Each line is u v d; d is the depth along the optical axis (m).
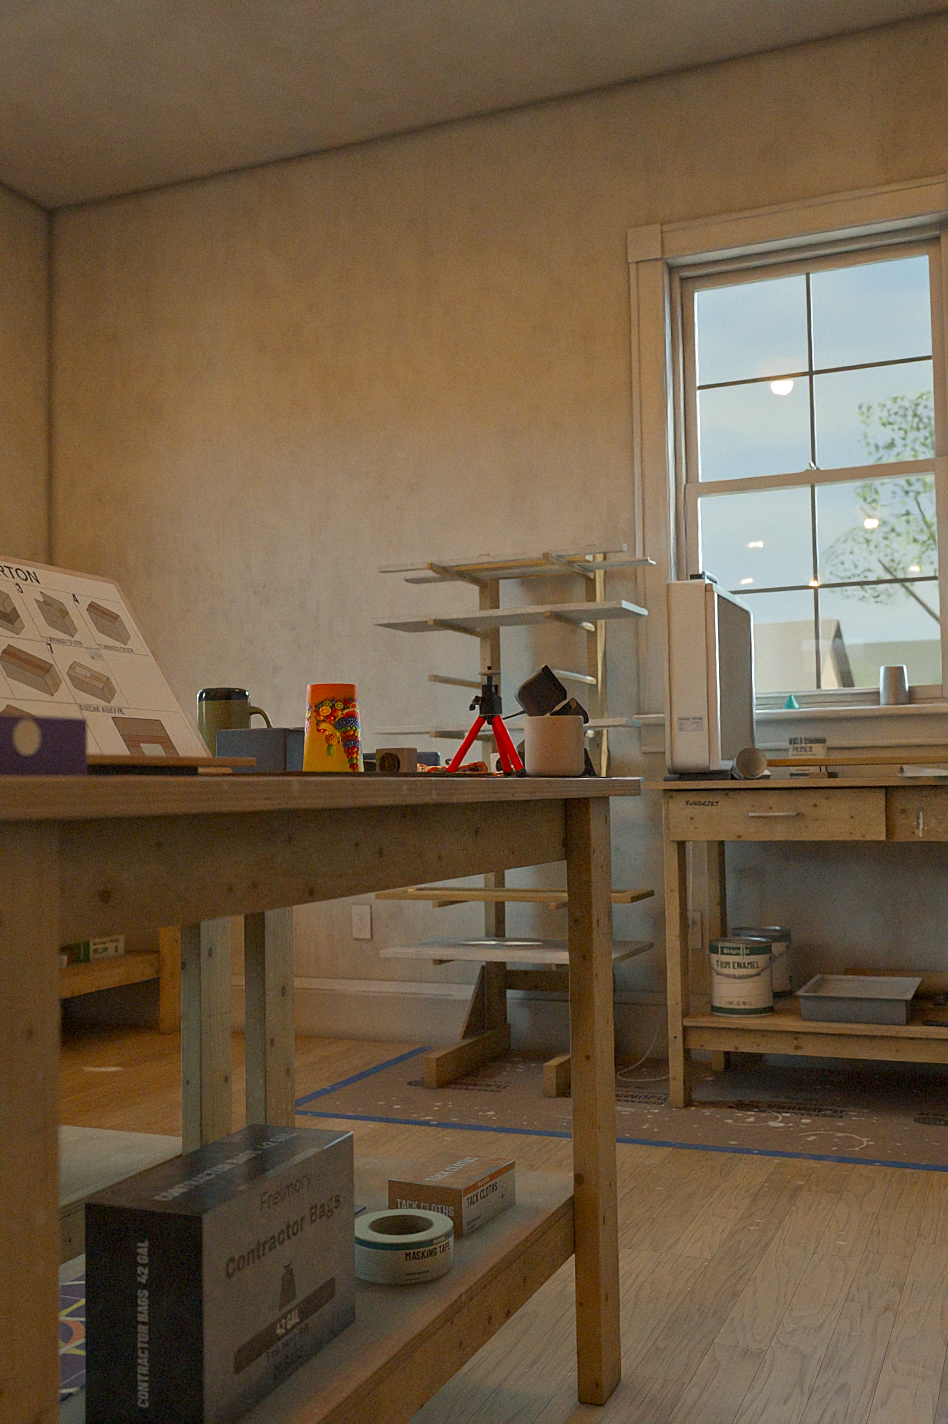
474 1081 3.933
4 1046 0.820
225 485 4.945
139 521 5.086
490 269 4.573
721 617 3.707
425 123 4.661
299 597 4.806
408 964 4.583
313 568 4.789
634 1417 1.822
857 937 4.023
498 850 1.675
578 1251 1.879
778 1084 3.825
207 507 4.971
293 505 4.831
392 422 4.692
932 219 4.060
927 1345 2.038
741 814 3.510
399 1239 1.565
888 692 4.006
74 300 5.247
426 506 4.628
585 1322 1.871
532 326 4.506
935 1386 1.900
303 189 4.870
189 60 4.235
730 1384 1.917
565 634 4.416
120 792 0.868
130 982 4.666
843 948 4.037
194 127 4.661
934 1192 2.796
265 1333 1.271
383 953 3.967
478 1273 1.585
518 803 1.745
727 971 3.577
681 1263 2.406
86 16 3.986
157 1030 4.875
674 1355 2.018
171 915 1.044
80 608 1.697
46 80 4.338
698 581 3.628
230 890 1.121
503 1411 1.846
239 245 4.965
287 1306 1.312
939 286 4.123
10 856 0.830
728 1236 2.546
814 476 4.210
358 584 4.717
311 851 1.248
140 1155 2.129
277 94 4.450
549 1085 3.712
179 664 4.990
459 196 4.629
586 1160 1.880
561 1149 3.178
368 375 4.736
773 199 4.212
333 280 4.806
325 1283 1.387
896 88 4.082
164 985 4.809
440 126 4.668
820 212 4.139
